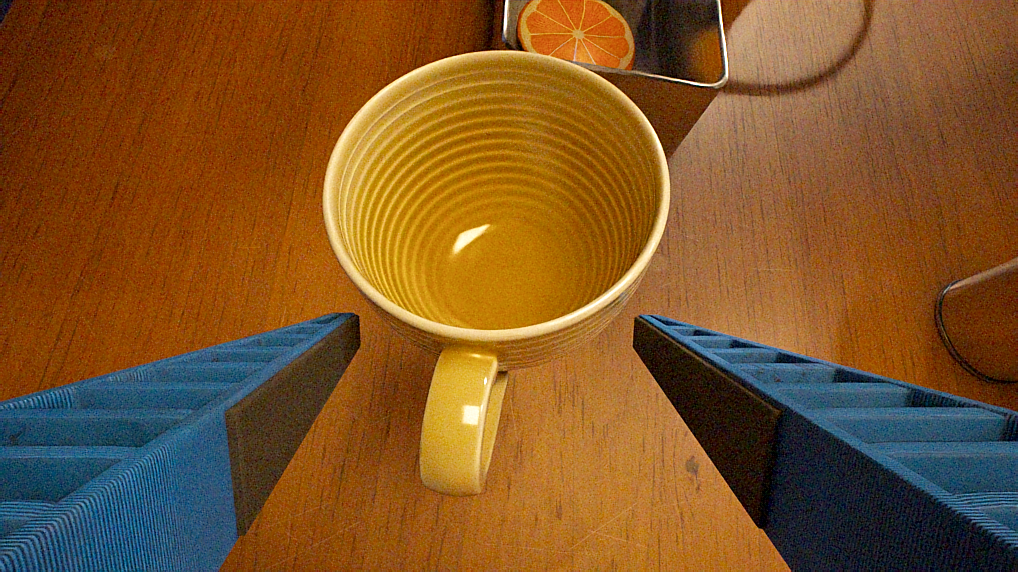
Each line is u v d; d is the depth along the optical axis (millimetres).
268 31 283
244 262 238
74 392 61
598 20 313
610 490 230
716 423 73
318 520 208
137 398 62
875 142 330
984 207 326
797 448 56
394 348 236
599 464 233
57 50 259
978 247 314
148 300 225
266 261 240
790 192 305
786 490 58
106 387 62
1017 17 401
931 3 389
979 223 321
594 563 219
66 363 212
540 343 95
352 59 286
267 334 90
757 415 62
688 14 290
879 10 376
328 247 247
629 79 237
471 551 213
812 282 286
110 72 259
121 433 53
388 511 213
